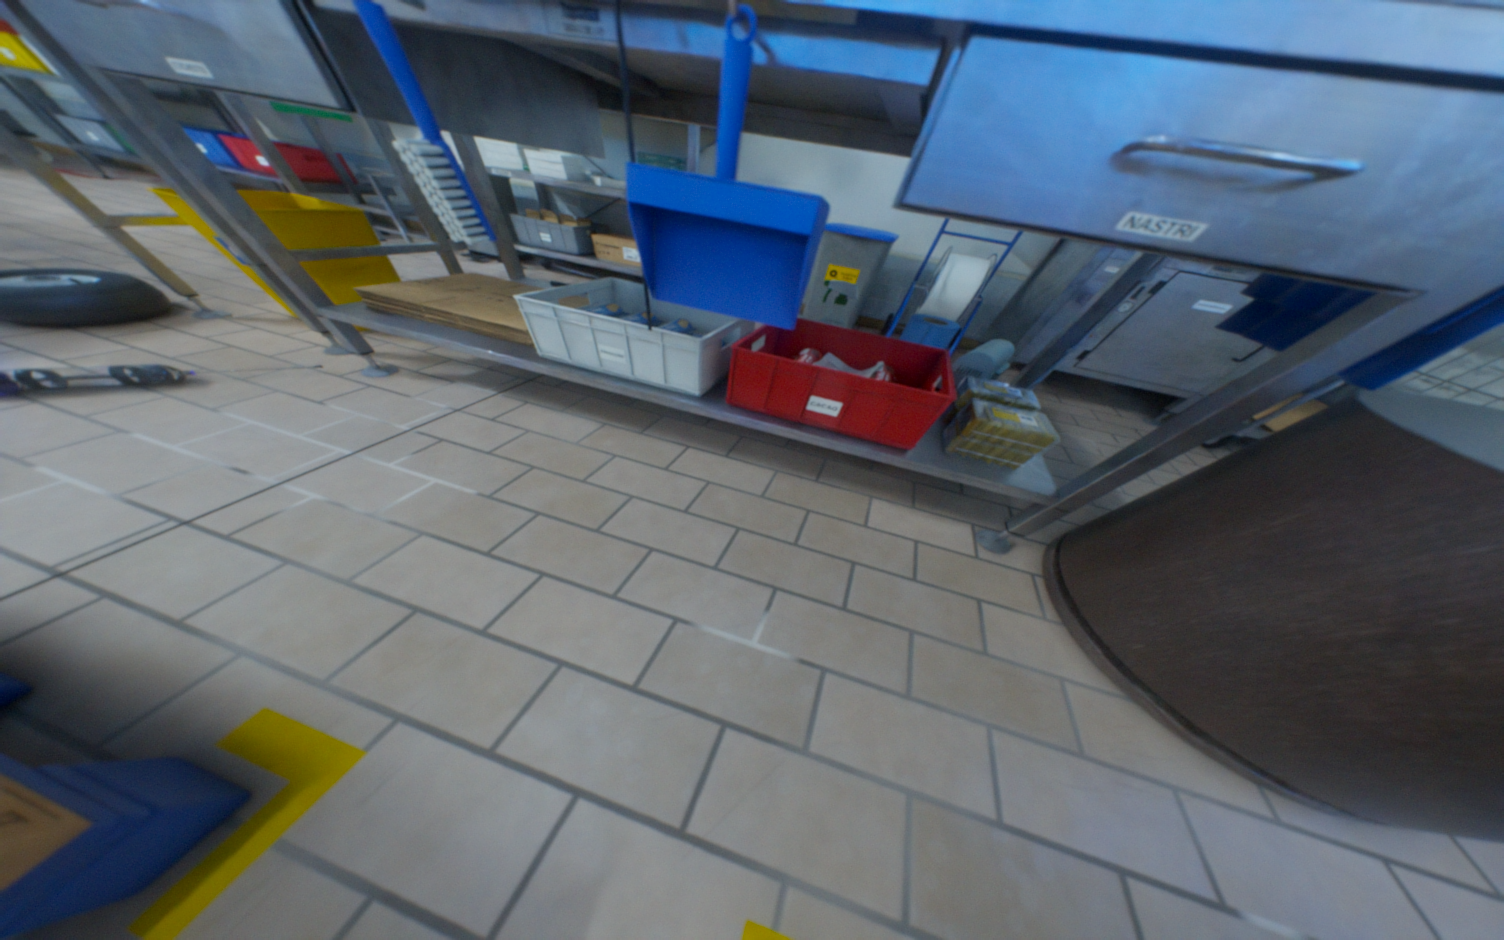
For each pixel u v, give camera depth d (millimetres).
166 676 440
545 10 353
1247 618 450
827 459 998
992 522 881
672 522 742
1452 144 258
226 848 345
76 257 1378
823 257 1601
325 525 629
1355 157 274
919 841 415
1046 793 468
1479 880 458
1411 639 349
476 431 886
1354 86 252
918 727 507
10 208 1720
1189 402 1424
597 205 2035
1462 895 444
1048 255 1568
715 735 468
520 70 613
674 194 372
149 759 363
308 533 613
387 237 2260
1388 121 258
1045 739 517
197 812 330
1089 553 680
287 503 654
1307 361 390
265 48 434
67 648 448
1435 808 387
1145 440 537
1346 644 383
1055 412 1491
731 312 492
